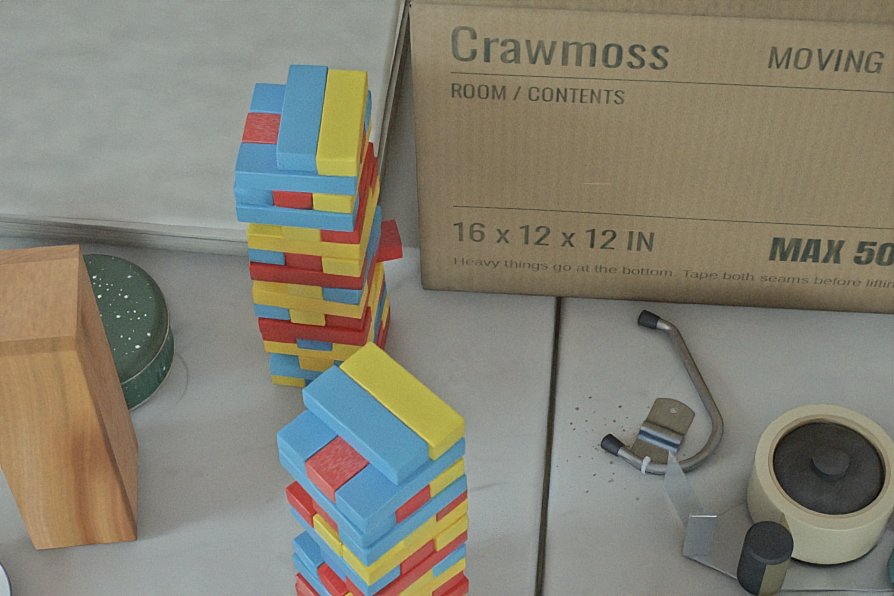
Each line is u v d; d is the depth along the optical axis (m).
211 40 1.477
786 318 1.339
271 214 1.122
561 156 1.222
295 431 0.985
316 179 1.094
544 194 1.256
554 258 1.313
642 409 1.293
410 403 0.975
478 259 1.322
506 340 1.330
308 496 1.034
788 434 1.220
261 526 1.240
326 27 1.485
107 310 1.285
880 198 1.230
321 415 0.983
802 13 1.092
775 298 1.332
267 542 1.233
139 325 1.277
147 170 1.395
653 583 1.211
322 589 1.089
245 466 1.269
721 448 1.273
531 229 1.289
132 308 1.286
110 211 1.371
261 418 1.293
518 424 1.287
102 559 1.227
